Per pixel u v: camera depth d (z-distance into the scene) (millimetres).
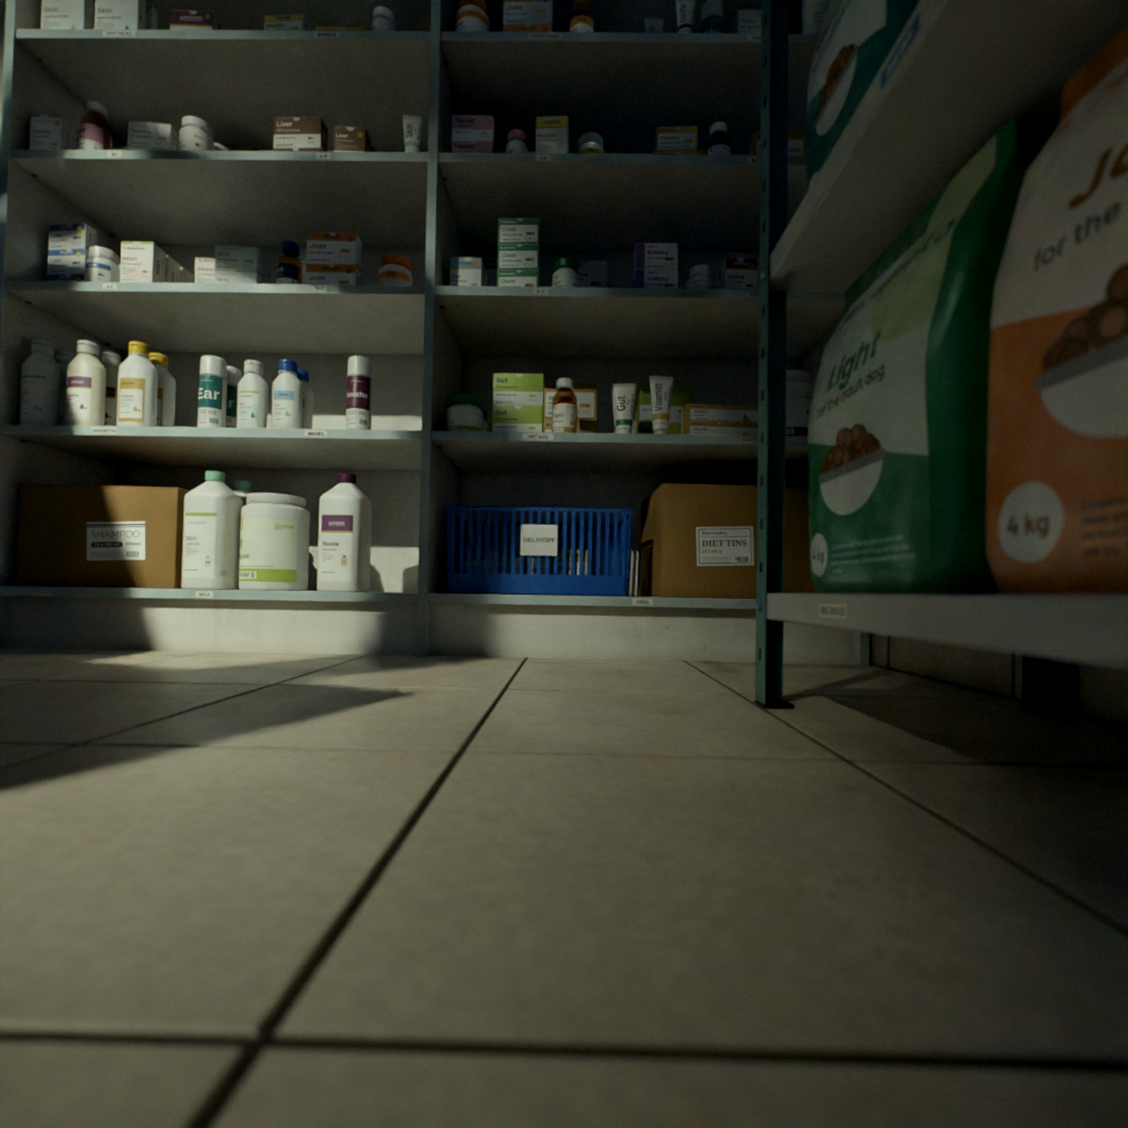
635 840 304
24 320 1184
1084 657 254
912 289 461
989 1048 168
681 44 1141
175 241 1419
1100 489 280
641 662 1092
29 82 1185
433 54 1138
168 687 737
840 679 914
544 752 469
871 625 435
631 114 1311
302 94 1276
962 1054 167
